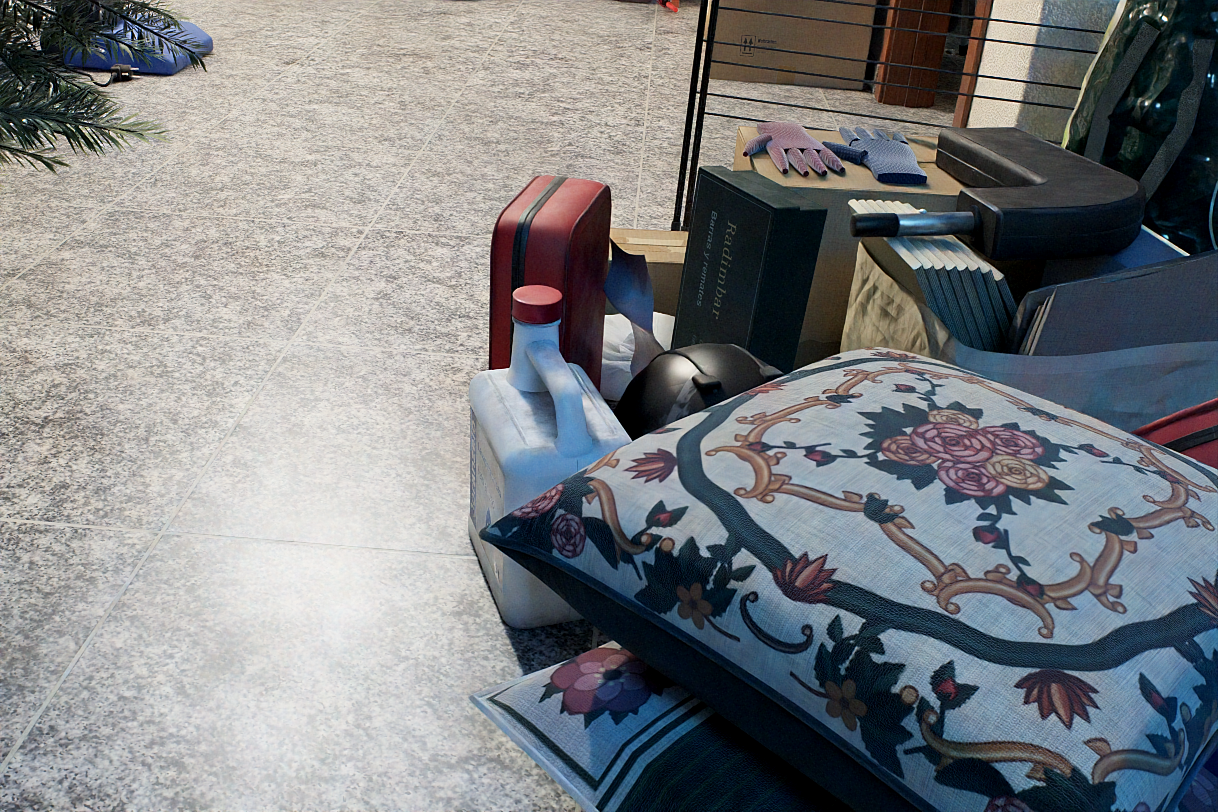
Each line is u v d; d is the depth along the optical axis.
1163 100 1.371
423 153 2.428
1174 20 1.353
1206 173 1.362
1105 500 0.776
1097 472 0.806
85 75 2.808
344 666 1.059
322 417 1.449
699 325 1.357
